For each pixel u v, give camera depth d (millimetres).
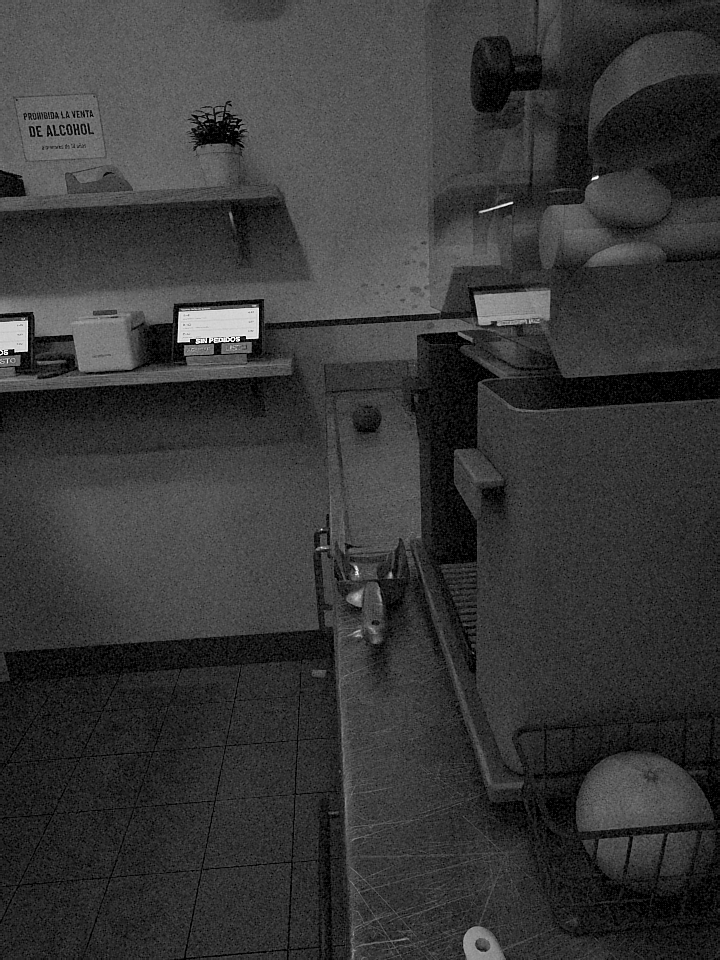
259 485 2058
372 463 1283
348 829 455
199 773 1775
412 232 1850
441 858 428
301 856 1511
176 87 1714
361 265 1871
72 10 1652
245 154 1770
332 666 2208
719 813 450
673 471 383
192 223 1816
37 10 1648
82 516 2062
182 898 1427
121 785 1749
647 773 385
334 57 1710
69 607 2156
